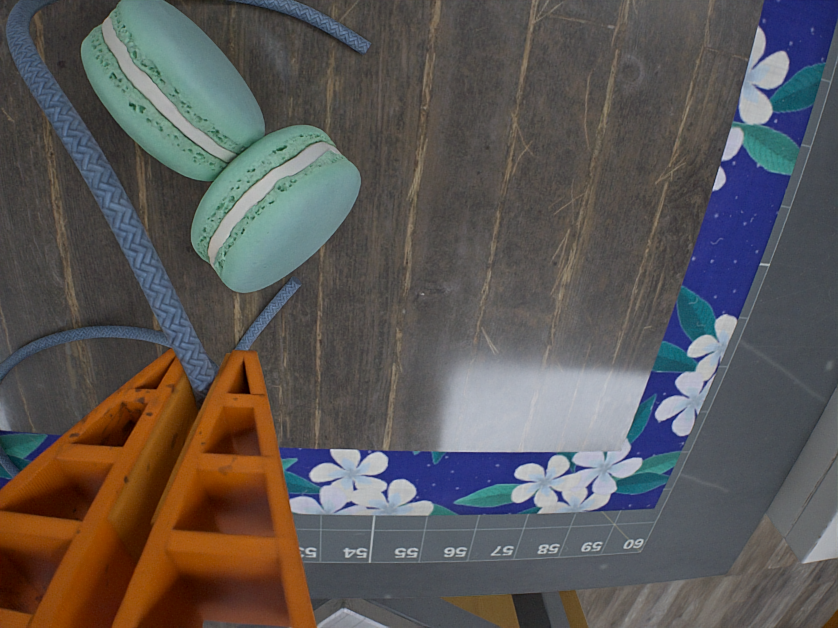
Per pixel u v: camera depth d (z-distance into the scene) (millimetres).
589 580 310
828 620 2362
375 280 201
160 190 177
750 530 309
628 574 312
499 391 231
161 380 91
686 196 198
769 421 264
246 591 67
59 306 192
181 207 181
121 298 193
